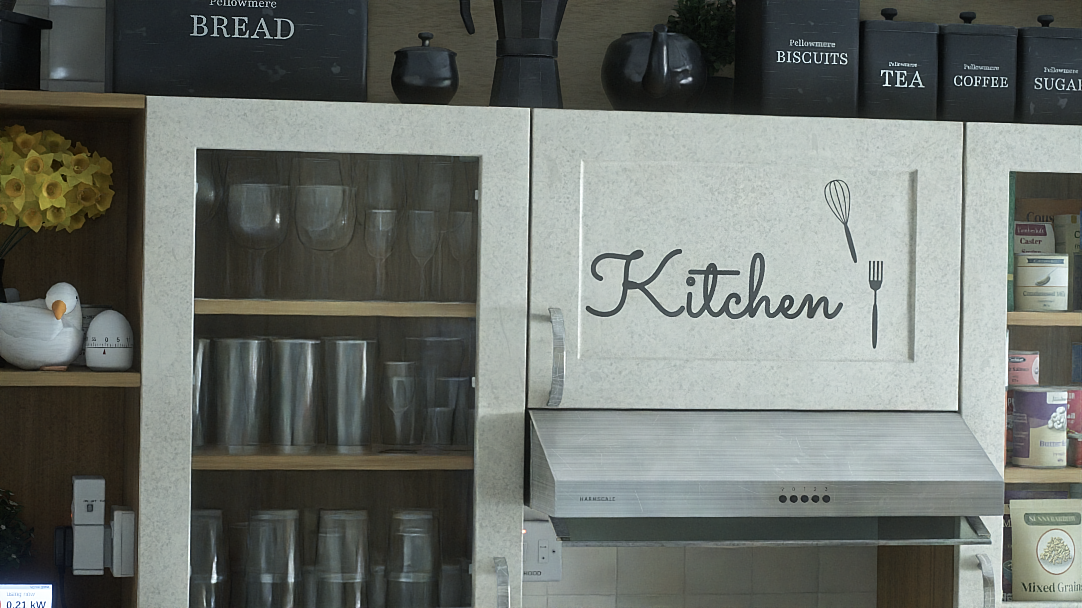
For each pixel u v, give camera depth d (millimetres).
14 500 3521
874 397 3471
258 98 3342
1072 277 3711
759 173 3438
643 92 3476
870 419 3450
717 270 3426
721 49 3636
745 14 3559
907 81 3525
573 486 3217
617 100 3507
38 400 3527
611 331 3396
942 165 3489
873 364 3470
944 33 3543
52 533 3533
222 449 3443
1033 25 3858
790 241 3448
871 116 3514
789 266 3448
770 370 3439
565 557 3701
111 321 3274
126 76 3304
